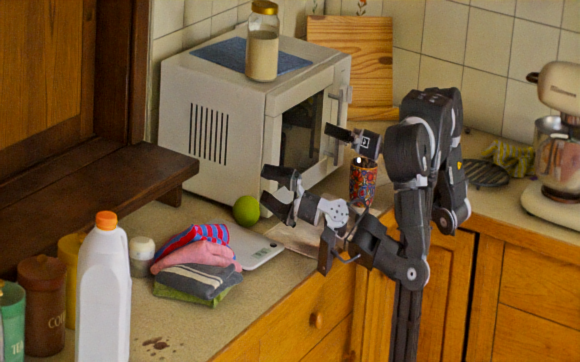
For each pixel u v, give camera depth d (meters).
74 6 3.256
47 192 3.066
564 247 3.421
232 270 2.931
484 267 3.578
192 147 3.387
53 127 3.260
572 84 3.449
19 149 3.151
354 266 3.400
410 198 2.968
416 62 4.192
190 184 3.414
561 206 3.507
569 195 3.520
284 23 4.073
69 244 2.741
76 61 3.306
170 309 2.870
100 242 2.492
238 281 2.946
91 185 3.129
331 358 3.369
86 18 3.305
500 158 3.824
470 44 4.088
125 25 3.305
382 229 3.014
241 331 2.818
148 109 3.441
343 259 3.247
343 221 3.021
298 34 4.178
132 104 3.356
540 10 3.954
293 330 3.113
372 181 3.445
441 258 3.643
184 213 3.332
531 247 3.467
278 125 3.274
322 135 3.532
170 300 2.907
